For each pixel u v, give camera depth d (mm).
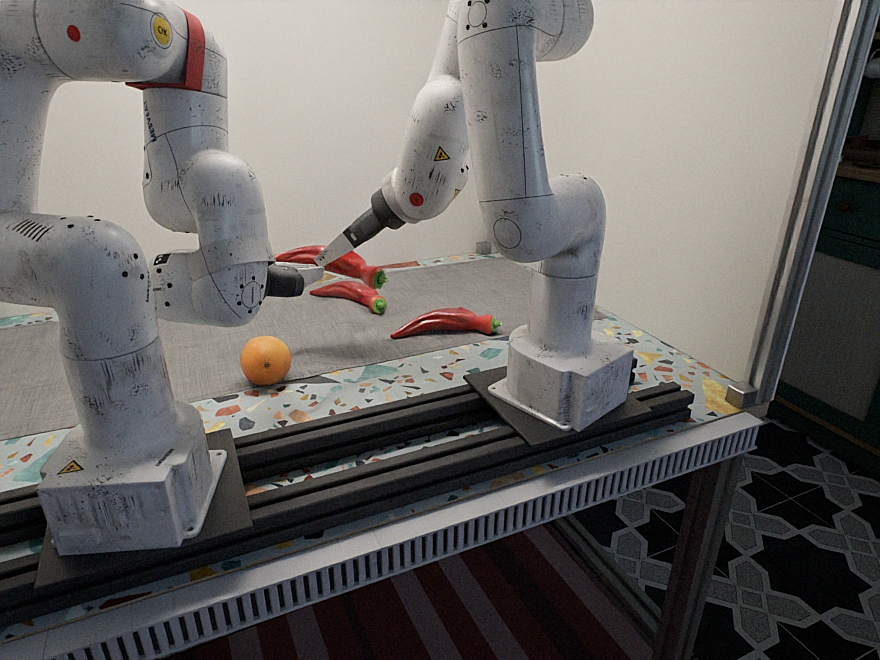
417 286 1263
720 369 918
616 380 720
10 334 1043
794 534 1613
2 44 486
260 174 1203
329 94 1200
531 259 600
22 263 464
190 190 552
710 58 841
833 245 1809
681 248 949
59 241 461
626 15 972
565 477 697
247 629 1337
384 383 891
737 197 839
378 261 1385
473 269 1365
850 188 1734
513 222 576
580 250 667
